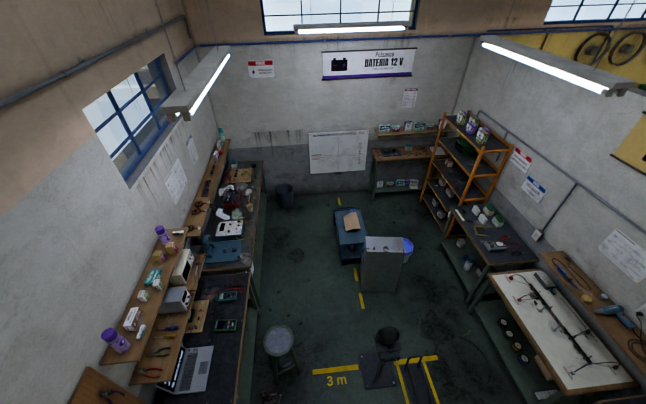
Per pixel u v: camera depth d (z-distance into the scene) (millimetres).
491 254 3077
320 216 4823
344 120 4383
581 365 2270
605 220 2326
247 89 3933
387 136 4645
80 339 1472
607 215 2307
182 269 2332
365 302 3577
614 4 3777
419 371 2956
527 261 3007
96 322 1589
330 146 4634
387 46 3753
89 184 1616
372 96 4178
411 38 3719
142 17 2335
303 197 5229
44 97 1370
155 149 2431
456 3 3510
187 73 3223
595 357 2314
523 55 1901
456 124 3800
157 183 2372
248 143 4475
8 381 1114
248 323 3190
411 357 2823
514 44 2038
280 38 3566
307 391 2838
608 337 2372
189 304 2241
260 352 3134
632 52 4139
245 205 3753
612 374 2217
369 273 3449
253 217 3570
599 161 2337
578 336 2446
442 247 4250
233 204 3664
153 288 1954
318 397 2797
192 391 2094
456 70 4052
